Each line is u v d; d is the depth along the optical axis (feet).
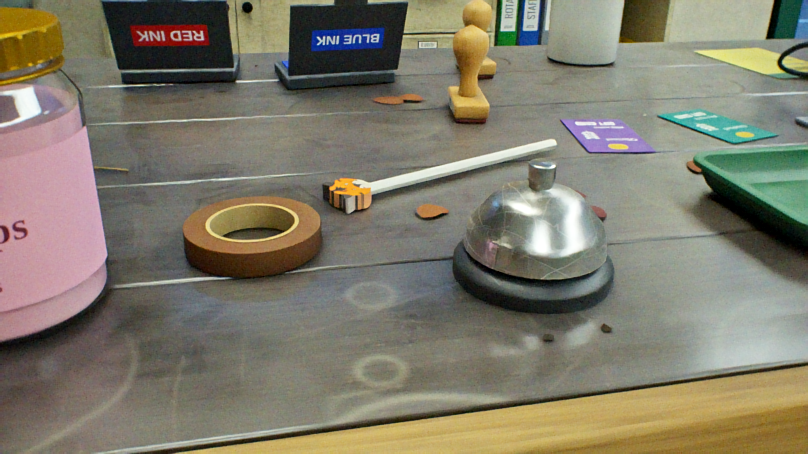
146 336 1.076
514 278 1.166
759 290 1.234
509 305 1.161
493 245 1.168
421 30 8.189
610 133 1.998
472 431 0.902
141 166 1.713
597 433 0.919
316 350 1.052
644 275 1.275
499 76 2.585
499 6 8.521
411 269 1.278
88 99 2.220
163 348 1.049
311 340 1.075
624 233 1.430
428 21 8.176
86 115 2.071
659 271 1.289
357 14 2.230
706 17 10.280
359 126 2.026
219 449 0.868
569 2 2.693
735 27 10.446
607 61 2.773
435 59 2.819
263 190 1.593
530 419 0.924
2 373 0.988
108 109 2.128
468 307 1.167
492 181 1.667
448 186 1.634
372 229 1.424
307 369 1.011
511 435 0.902
